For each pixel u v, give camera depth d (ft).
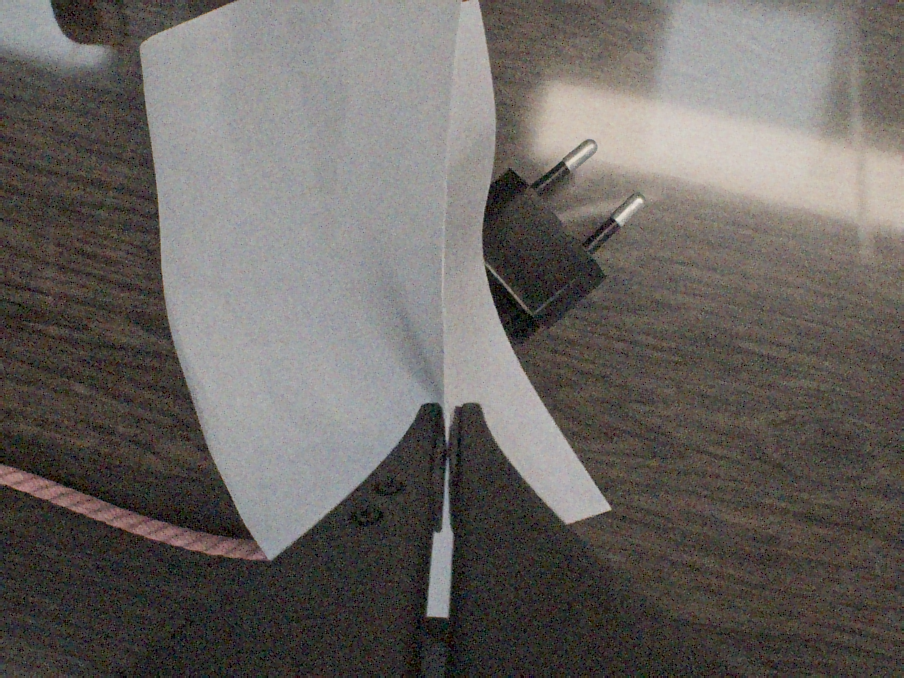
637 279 0.639
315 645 0.216
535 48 0.629
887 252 0.625
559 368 0.649
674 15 0.620
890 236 0.624
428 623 0.639
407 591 0.250
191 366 0.568
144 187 0.658
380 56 0.370
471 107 0.593
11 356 0.678
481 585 0.245
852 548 0.647
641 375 0.646
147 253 0.663
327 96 0.403
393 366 0.424
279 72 0.442
